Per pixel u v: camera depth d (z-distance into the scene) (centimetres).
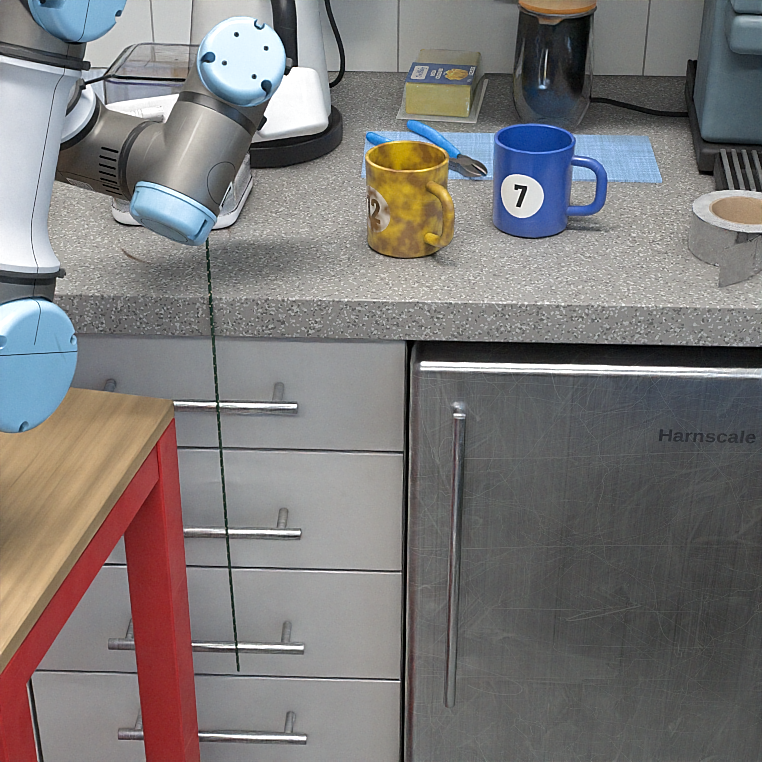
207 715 165.7
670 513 145.5
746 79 155.1
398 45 186.5
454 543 142.7
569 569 149.2
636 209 152.5
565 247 144.7
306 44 159.3
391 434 146.9
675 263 141.8
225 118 110.5
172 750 138.5
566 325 135.7
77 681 164.0
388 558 154.3
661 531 146.6
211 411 141.2
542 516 146.2
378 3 184.0
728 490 143.9
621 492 144.5
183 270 140.2
